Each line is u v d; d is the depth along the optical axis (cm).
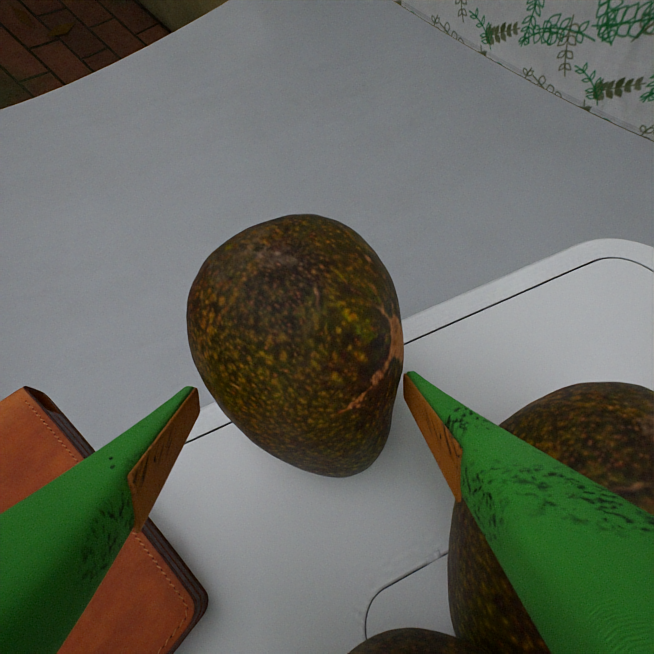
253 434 12.7
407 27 74.3
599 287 20.5
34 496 8.5
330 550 16.0
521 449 9.3
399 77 69.3
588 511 7.3
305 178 61.0
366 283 12.1
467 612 12.0
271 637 15.0
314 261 11.7
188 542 16.3
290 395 11.5
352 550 16.0
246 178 61.2
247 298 11.3
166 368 49.2
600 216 56.7
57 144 64.4
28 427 16.9
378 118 65.6
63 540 7.3
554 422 11.2
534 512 7.3
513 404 18.2
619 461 9.8
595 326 19.6
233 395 11.9
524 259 54.2
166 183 61.1
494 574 10.9
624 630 5.6
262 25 75.5
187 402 13.1
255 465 17.4
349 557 15.9
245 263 11.6
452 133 63.8
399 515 16.5
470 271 53.7
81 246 56.7
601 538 6.7
